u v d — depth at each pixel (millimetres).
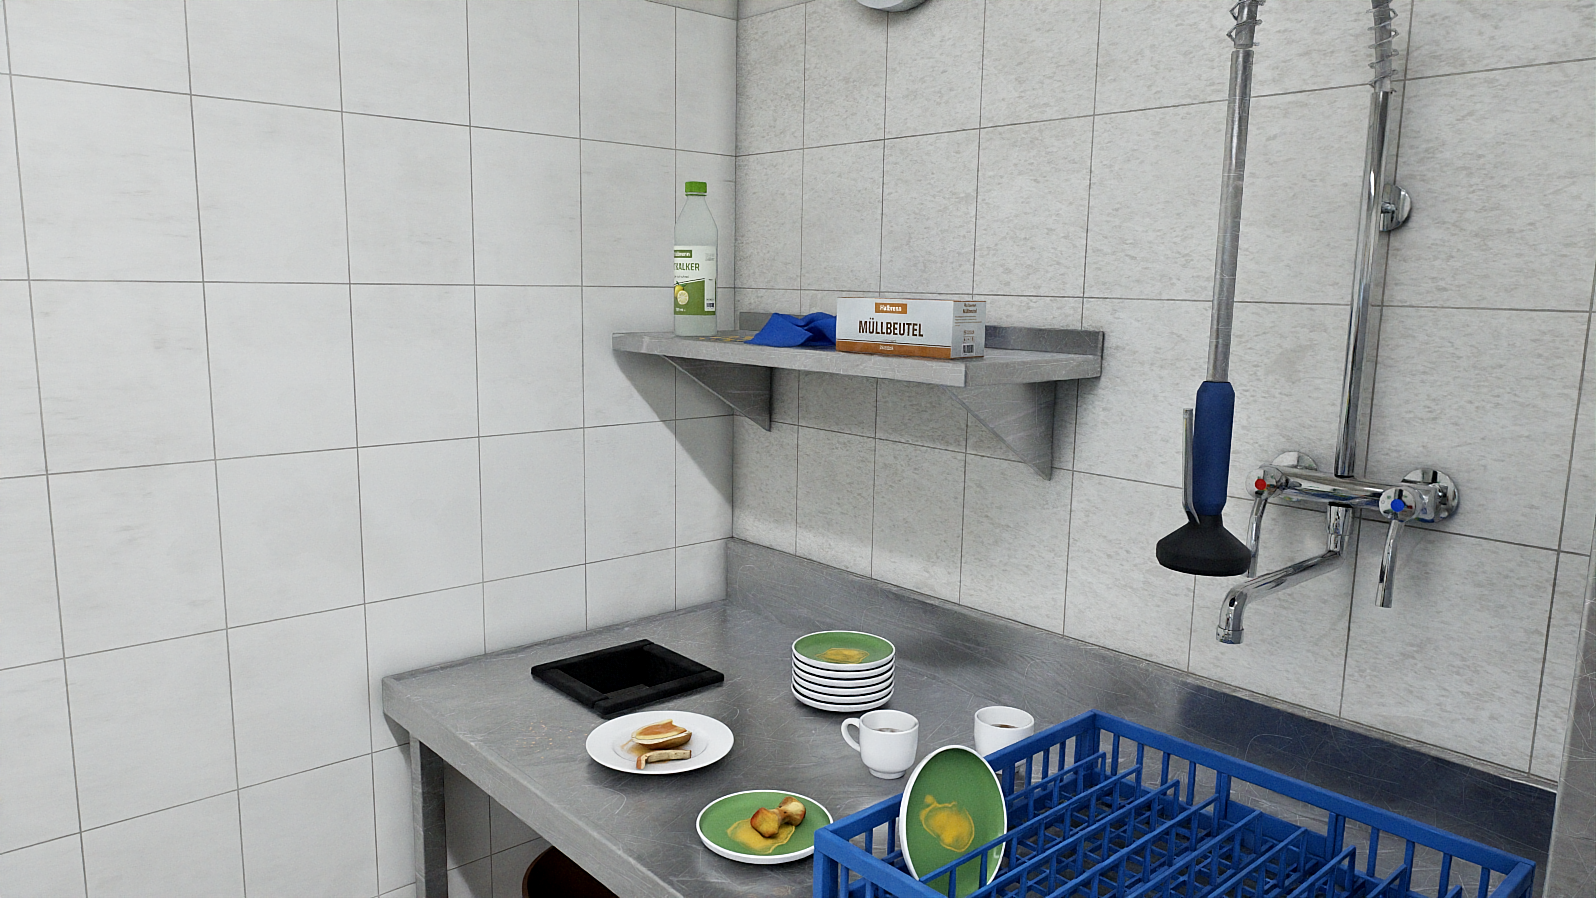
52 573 1426
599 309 1926
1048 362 1437
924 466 1795
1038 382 1552
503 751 1490
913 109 1742
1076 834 1149
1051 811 1198
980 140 1649
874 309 1472
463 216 1737
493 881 1933
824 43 1877
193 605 1546
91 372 1426
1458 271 1185
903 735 1404
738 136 2072
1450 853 1102
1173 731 1469
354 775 1737
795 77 1939
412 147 1668
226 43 1481
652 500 2057
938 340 1403
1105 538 1550
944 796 1148
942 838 1135
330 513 1658
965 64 1656
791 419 2033
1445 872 1110
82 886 1497
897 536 1856
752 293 2084
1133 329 1486
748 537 2163
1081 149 1520
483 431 1808
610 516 1998
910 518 1830
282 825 1670
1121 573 1535
